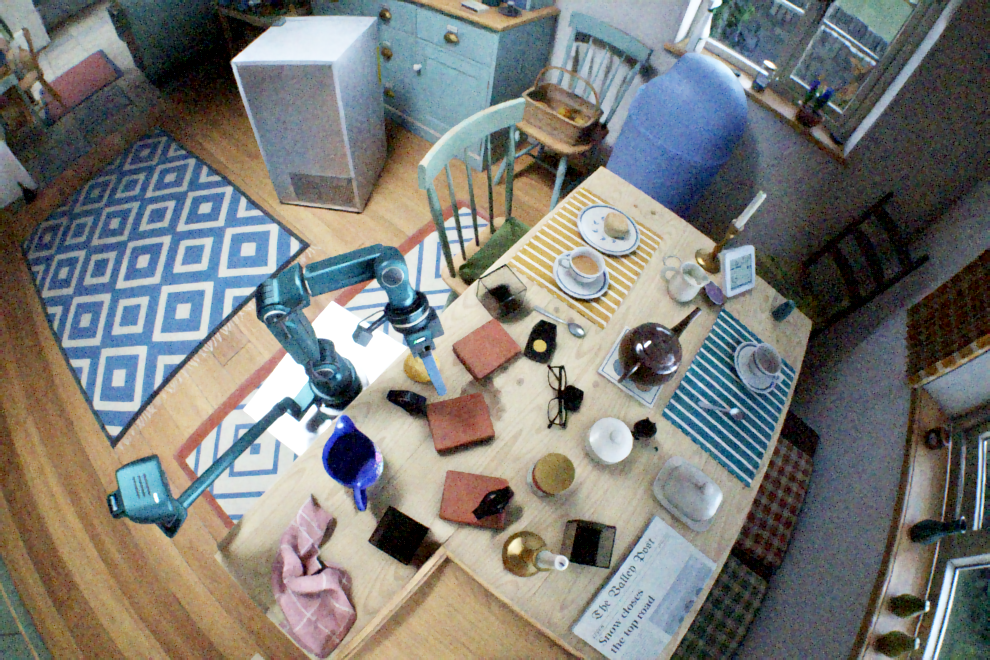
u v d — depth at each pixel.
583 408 0.874
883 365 1.124
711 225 2.023
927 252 1.125
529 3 1.529
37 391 1.311
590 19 1.555
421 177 0.957
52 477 1.167
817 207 1.535
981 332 0.612
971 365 0.710
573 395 0.857
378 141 1.969
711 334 1.004
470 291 0.971
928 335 0.819
